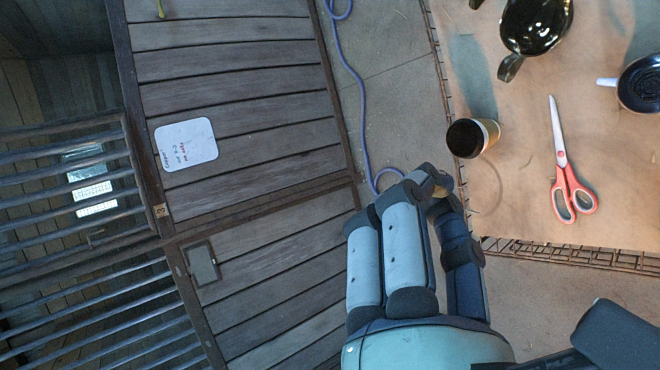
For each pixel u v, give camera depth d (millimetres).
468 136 476
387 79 1686
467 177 615
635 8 329
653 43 326
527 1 385
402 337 97
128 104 1279
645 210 376
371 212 153
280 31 1757
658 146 348
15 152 1024
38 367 2591
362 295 126
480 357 97
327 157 1941
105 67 3963
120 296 4066
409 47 1512
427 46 1433
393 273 117
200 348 2519
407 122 1672
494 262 1481
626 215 397
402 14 1474
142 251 1317
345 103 1999
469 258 171
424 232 127
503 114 519
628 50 345
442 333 97
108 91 4007
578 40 385
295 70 1815
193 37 1458
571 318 1208
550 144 468
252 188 1655
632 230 395
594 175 422
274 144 1735
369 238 144
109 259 1224
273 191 1730
